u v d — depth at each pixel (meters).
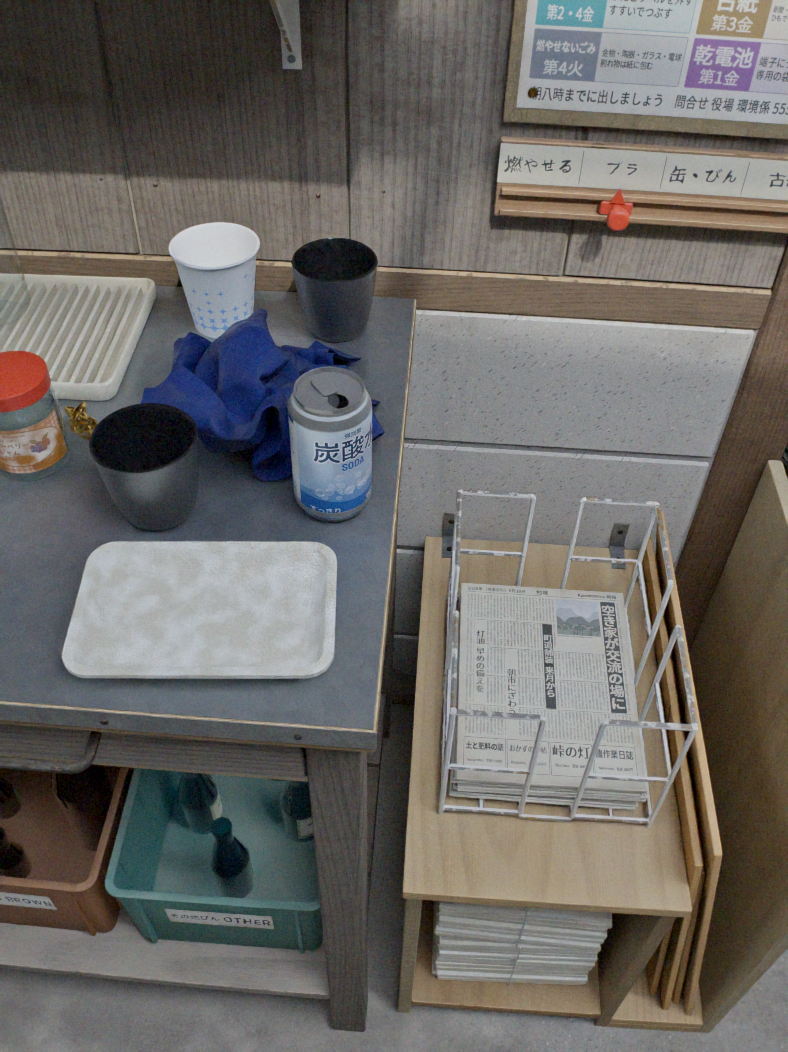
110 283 1.020
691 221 0.935
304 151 0.934
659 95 0.860
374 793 1.374
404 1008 1.273
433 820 1.018
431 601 1.230
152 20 0.851
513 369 1.105
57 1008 1.279
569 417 1.150
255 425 0.758
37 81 0.898
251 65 0.876
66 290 1.022
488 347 1.085
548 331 1.063
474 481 1.238
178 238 0.944
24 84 0.900
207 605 0.729
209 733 0.674
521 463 1.210
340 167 0.944
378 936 1.360
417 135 0.913
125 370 0.928
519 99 0.873
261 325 0.826
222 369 0.811
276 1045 1.255
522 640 1.120
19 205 0.996
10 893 1.132
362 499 0.785
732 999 1.166
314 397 0.725
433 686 1.139
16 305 0.988
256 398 0.799
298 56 0.860
